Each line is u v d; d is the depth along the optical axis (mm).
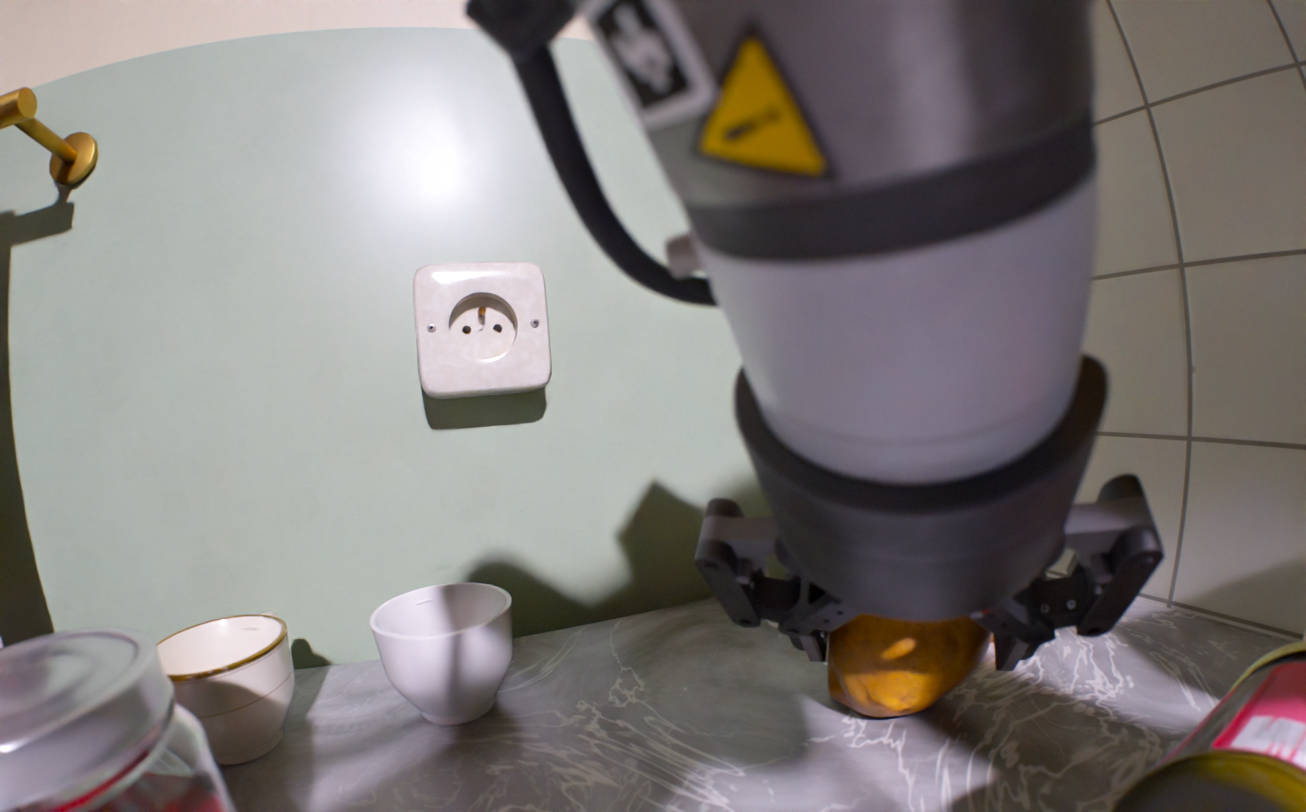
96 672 79
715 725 199
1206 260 156
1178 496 194
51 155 192
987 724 162
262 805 150
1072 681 170
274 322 265
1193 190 151
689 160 51
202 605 265
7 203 189
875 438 66
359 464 290
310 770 175
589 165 76
